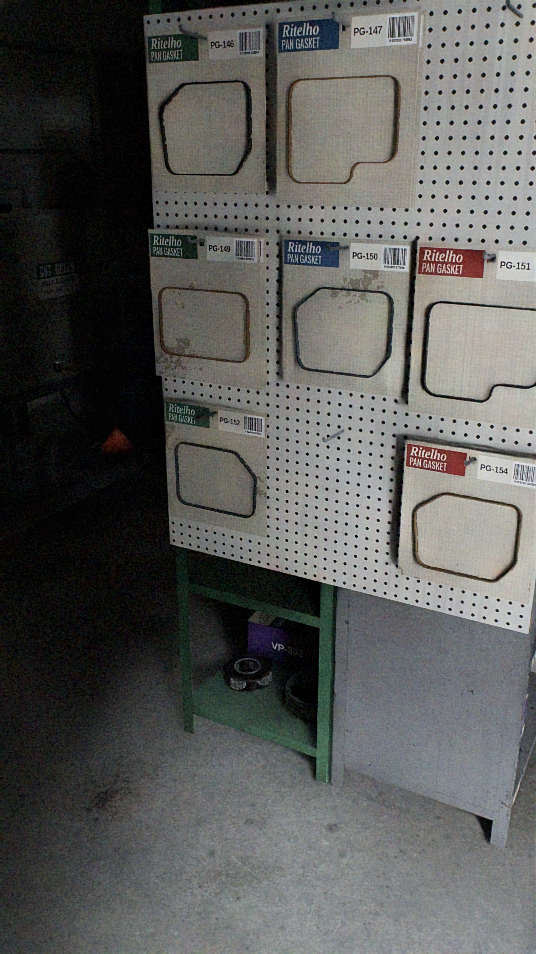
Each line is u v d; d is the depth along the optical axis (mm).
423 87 1504
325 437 1840
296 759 2305
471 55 1449
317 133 1574
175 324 1873
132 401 4508
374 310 1665
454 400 1617
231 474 1971
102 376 4079
